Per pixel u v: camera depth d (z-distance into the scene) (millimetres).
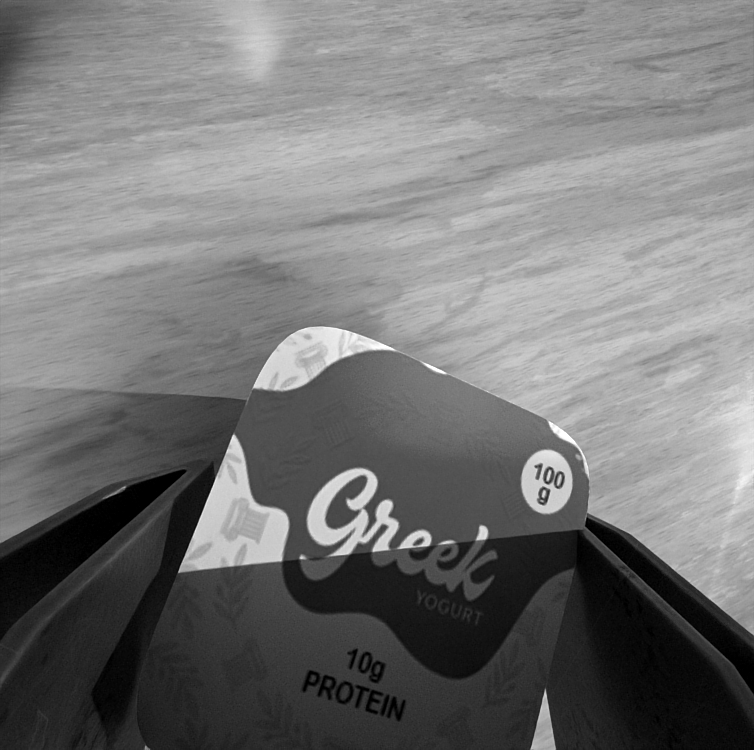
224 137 117
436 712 60
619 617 56
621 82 146
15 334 101
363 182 123
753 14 162
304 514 59
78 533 55
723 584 128
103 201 109
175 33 119
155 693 53
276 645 57
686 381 135
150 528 51
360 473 61
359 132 125
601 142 141
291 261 116
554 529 67
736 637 57
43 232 105
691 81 152
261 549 57
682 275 140
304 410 60
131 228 109
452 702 61
